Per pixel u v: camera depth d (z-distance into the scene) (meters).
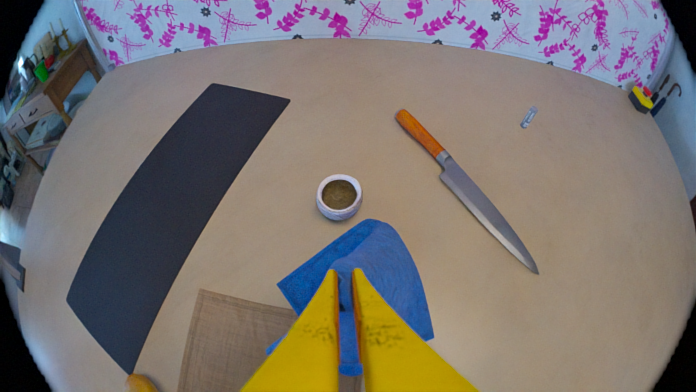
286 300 0.301
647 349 0.219
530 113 0.416
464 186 0.371
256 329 0.281
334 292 0.113
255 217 0.355
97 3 0.393
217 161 0.400
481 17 0.511
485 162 0.407
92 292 0.280
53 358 0.198
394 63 0.536
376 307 0.097
